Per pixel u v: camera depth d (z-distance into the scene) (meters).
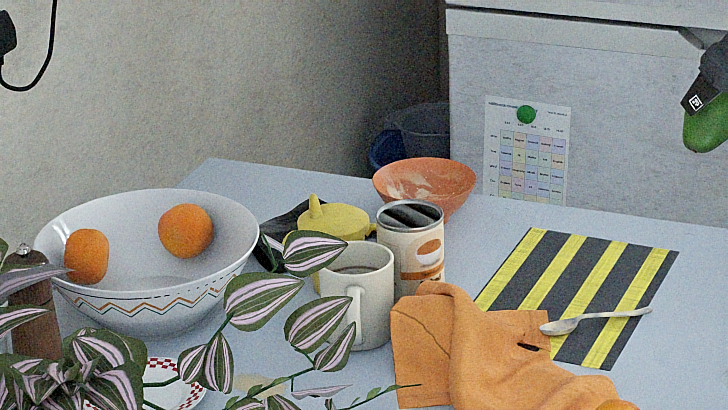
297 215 2.020
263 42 2.598
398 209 1.794
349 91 2.971
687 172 2.601
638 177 2.638
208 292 1.701
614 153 2.636
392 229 1.745
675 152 2.594
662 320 1.759
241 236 1.814
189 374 1.040
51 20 1.963
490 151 2.723
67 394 0.991
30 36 1.974
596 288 1.827
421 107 3.100
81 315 1.817
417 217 1.774
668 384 1.643
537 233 1.956
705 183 2.597
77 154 2.114
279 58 2.664
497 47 2.639
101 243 1.763
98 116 2.150
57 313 1.824
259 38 2.582
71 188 2.111
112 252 1.857
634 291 1.817
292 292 1.059
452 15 2.645
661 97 2.563
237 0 2.491
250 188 2.106
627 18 2.530
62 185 2.089
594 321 1.760
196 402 1.612
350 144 3.012
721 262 1.874
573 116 2.637
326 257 1.085
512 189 2.738
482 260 1.901
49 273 1.119
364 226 1.797
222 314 1.808
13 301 1.590
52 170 2.062
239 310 1.069
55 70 2.037
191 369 1.039
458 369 1.607
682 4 2.486
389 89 3.165
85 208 1.849
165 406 1.625
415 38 3.265
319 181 2.118
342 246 1.084
